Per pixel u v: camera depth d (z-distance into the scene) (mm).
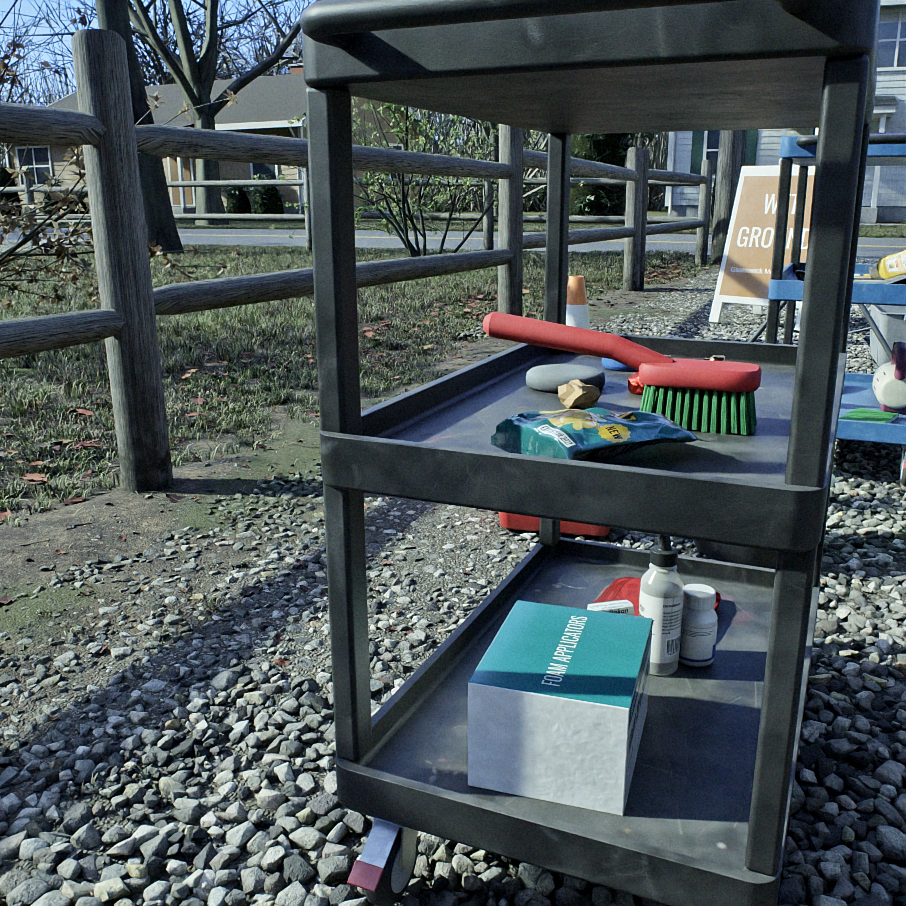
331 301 793
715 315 5255
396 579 1764
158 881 992
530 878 999
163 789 1151
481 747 913
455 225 22324
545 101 873
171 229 11639
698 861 779
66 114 1982
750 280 5128
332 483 828
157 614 1623
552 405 1062
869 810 1101
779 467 816
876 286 2197
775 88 766
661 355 960
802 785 1165
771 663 712
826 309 631
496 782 918
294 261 10183
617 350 967
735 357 1324
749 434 929
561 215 1341
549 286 1376
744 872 765
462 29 673
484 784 924
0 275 8581
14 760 1212
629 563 1475
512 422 819
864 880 989
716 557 1842
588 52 641
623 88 768
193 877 990
